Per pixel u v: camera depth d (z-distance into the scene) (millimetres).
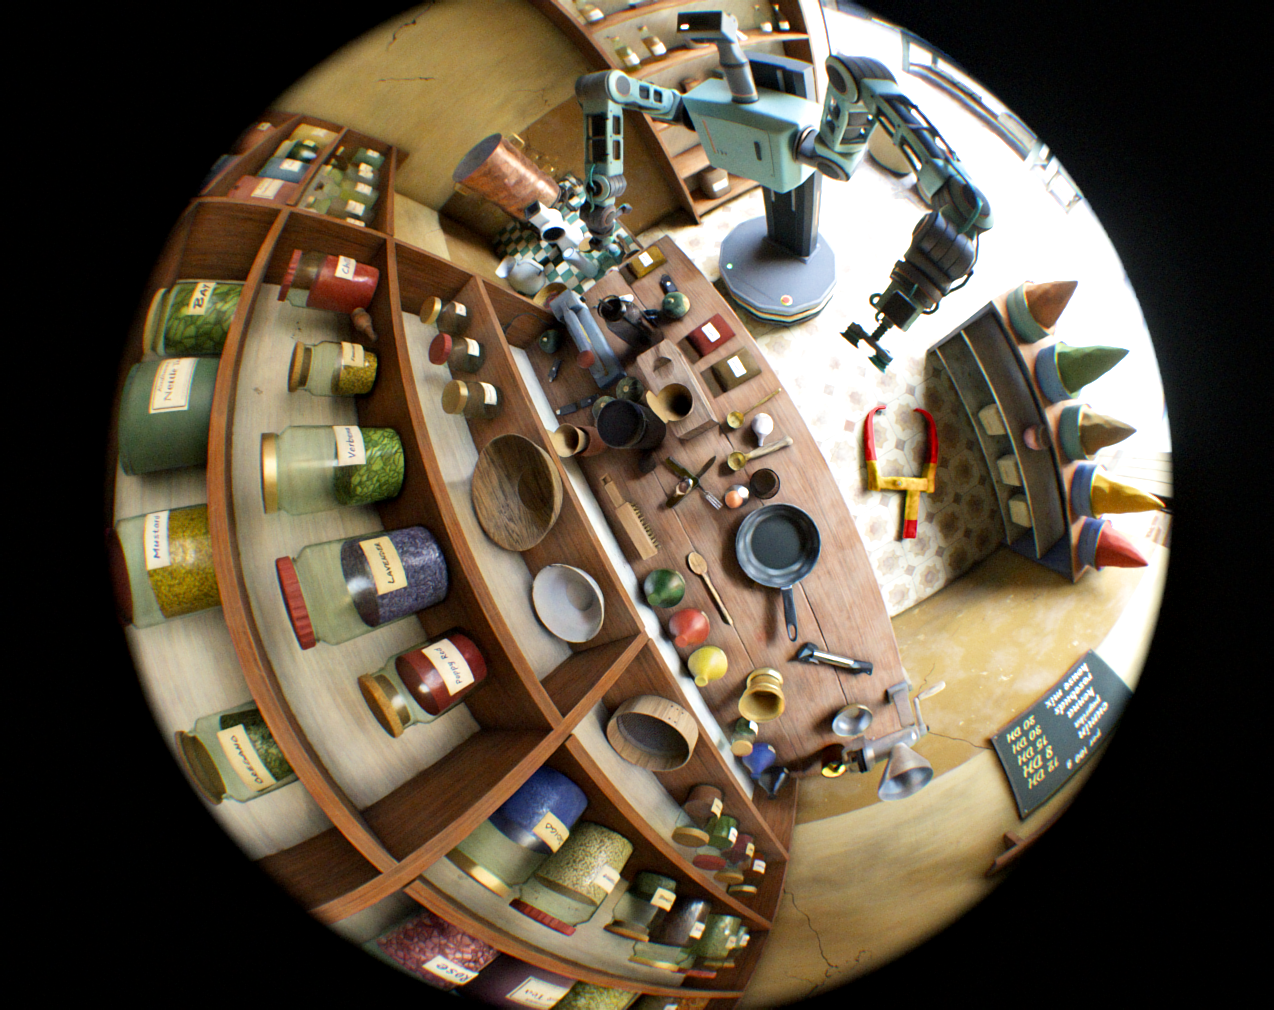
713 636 846
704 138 524
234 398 185
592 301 889
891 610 1319
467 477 578
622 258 981
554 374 947
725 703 848
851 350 1300
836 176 405
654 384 736
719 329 745
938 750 482
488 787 201
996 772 231
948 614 997
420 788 206
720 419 789
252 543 198
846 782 626
